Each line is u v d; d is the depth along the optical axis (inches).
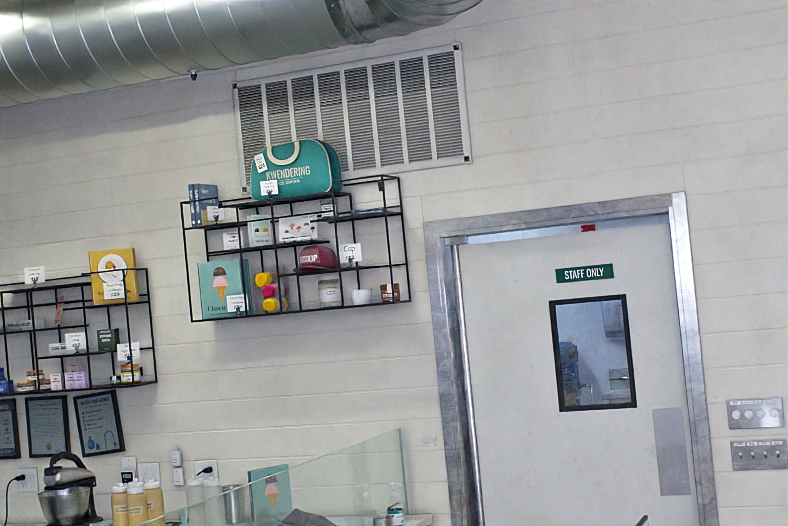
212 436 217.04
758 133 181.69
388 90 203.30
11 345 233.19
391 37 203.36
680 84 185.84
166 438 220.60
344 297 207.14
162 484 221.04
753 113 181.92
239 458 215.10
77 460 219.46
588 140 191.27
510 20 195.74
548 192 193.71
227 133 215.16
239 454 215.06
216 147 216.02
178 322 219.36
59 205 228.67
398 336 203.56
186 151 218.31
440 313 200.39
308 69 208.83
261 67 212.49
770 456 181.36
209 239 216.78
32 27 199.53
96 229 225.66
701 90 184.74
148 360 221.81
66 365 228.53
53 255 229.32
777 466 181.00
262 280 205.27
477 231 197.89
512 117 195.78
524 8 194.80
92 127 225.71
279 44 189.52
